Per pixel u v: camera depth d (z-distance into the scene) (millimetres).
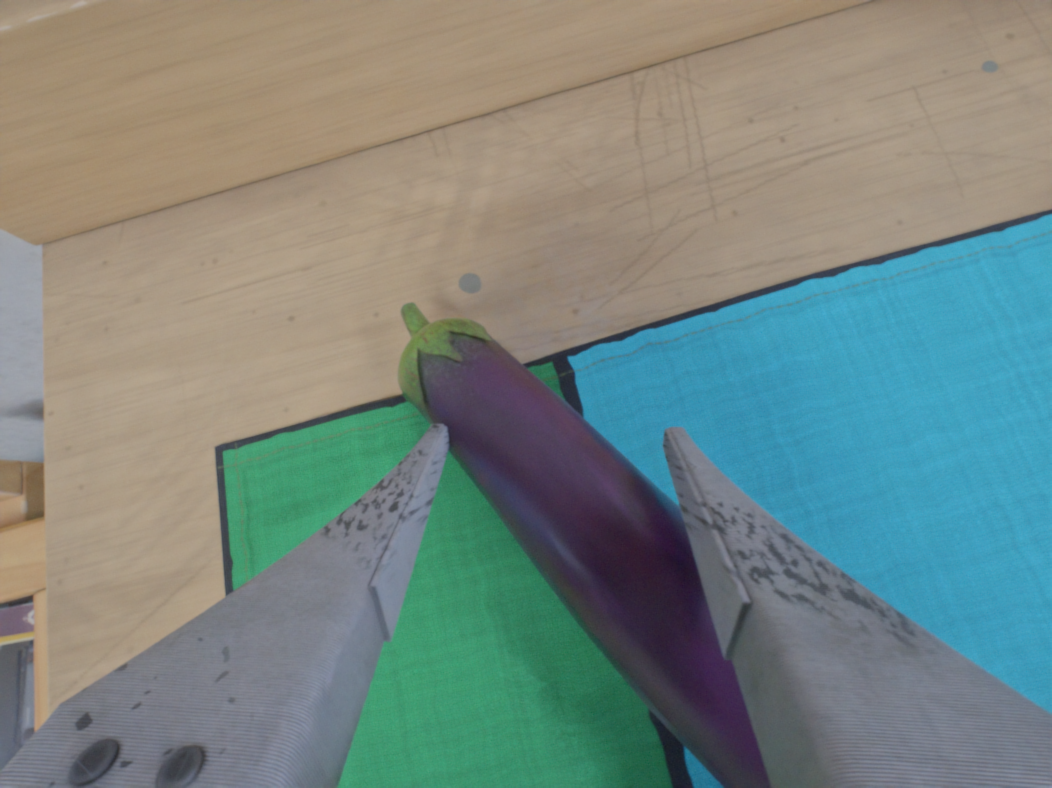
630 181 171
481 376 121
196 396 167
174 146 161
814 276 154
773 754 62
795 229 161
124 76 136
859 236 159
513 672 136
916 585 133
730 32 174
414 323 143
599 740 130
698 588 97
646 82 180
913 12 177
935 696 55
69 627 152
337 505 151
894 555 135
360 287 171
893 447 141
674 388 150
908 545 135
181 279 178
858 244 158
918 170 162
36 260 215
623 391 151
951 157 162
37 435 396
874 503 138
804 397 146
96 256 184
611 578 101
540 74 171
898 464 140
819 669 59
